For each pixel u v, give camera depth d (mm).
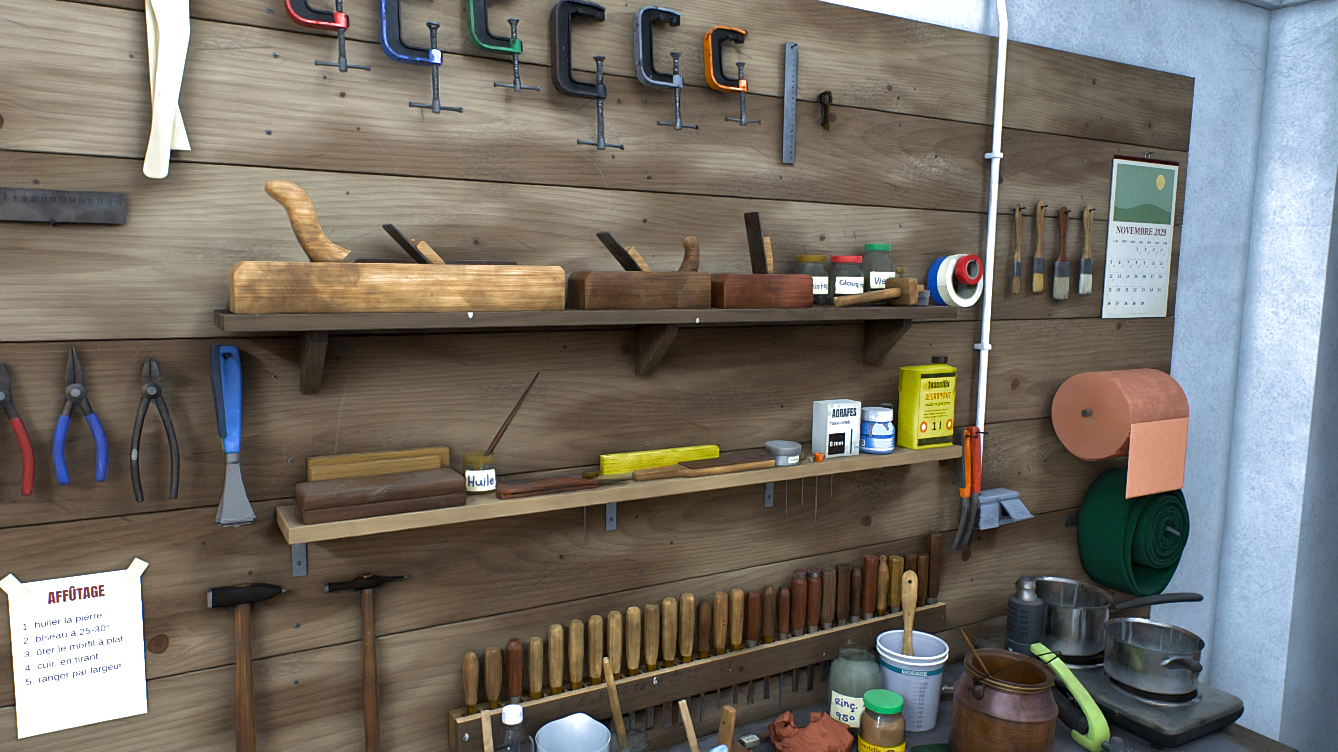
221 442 1283
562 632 1552
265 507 1323
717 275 1569
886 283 1770
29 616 1189
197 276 1246
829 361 1831
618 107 1535
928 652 1867
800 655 1814
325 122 1306
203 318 1255
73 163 1161
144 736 1276
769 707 1852
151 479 1244
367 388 1376
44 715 1210
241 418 1293
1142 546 2187
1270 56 2530
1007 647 1870
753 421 1751
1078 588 2090
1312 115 2447
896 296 1739
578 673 1574
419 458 1391
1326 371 2497
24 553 1181
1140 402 2014
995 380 2087
